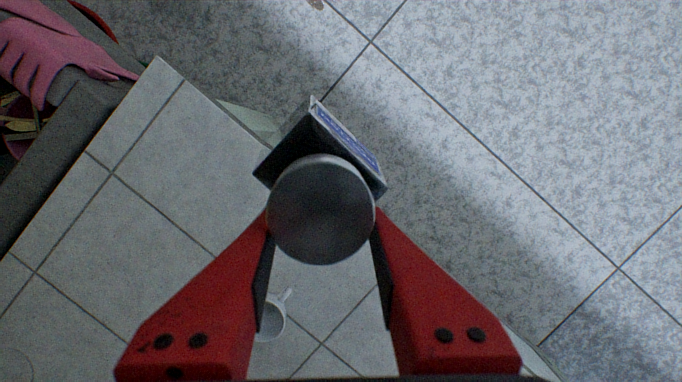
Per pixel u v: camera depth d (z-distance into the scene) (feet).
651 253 4.384
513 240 4.390
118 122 1.661
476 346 0.278
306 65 4.147
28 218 1.828
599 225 4.347
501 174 4.282
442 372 0.277
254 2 4.062
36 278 1.773
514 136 4.219
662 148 4.209
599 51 4.073
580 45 4.067
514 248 4.404
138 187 1.701
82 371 1.838
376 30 4.082
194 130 1.660
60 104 1.726
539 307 4.503
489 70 4.121
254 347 1.804
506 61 4.104
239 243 0.417
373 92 4.176
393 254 0.399
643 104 4.144
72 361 1.831
